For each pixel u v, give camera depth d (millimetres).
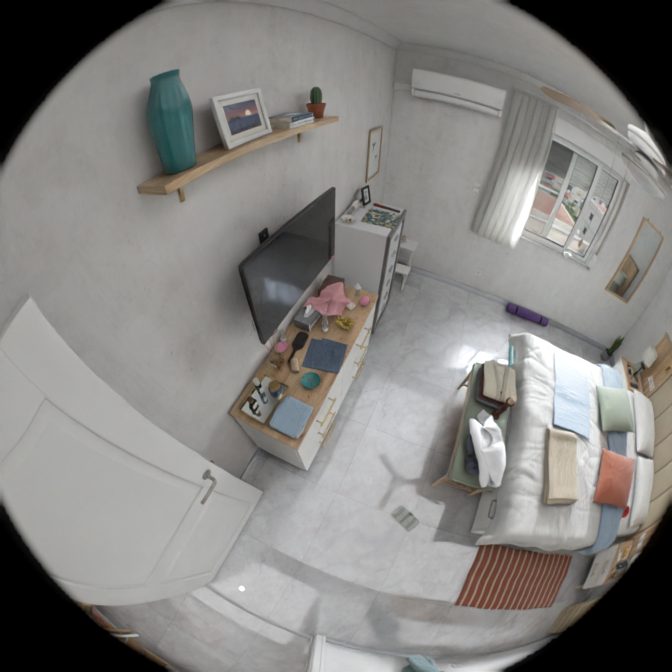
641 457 1189
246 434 1741
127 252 607
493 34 569
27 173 209
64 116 218
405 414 2284
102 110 316
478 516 1627
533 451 1404
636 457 1211
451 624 1109
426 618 1186
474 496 1806
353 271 2145
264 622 1173
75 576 270
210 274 979
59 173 308
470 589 1295
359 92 1412
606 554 869
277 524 1704
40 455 297
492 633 933
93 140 350
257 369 1613
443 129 2043
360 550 1593
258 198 1062
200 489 1007
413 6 510
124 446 563
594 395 1611
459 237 2840
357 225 1868
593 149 1323
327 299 1842
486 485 1399
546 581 1151
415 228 3017
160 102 388
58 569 201
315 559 1546
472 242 2805
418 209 2823
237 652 917
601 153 1286
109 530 498
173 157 516
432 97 1738
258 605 1269
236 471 1754
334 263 2166
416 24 807
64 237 401
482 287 3158
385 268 1997
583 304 2520
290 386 1535
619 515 882
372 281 2138
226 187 868
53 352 333
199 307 984
